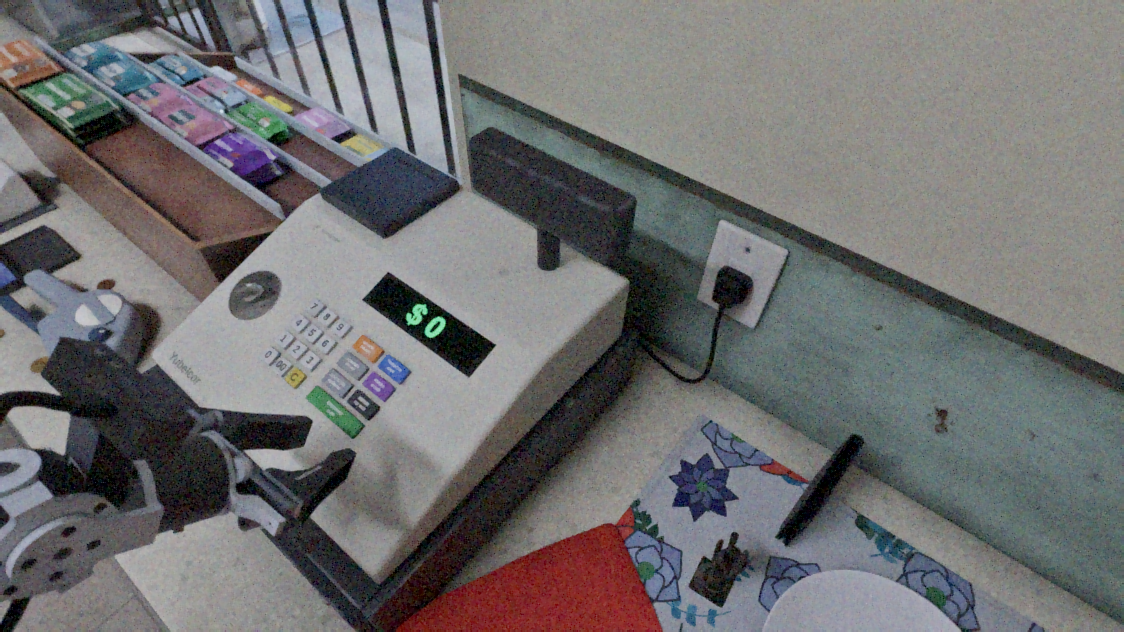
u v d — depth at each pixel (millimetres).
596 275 586
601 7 531
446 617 564
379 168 670
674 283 691
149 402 293
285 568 596
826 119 464
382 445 510
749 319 639
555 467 672
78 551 293
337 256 610
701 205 595
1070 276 422
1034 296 445
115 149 768
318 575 504
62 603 1426
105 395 294
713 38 482
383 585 488
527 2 580
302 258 617
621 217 471
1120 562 537
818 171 494
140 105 842
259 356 568
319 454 517
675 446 690
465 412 510
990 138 401
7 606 1420
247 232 652
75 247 888
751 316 635
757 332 653
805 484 663
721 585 580
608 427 706
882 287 521
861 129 452
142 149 769
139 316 766
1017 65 368
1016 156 398
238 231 671
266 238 665
